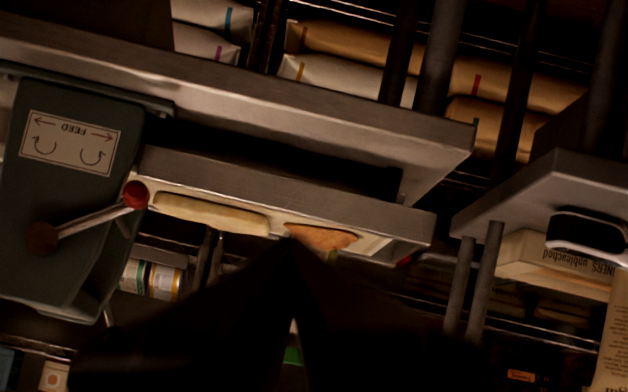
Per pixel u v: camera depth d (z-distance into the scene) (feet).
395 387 0.741
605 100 5.500
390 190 5.857
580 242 5.813
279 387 13.031
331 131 5.442
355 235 6.159
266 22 12.744
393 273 13.299
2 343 11.191
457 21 5.498
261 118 5.505
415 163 5.696
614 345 6.289
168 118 5.762
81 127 5.541
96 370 0.746
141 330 0.766
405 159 5.660
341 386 0.743
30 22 5.189
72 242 5.471
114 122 5.559
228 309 0.803
